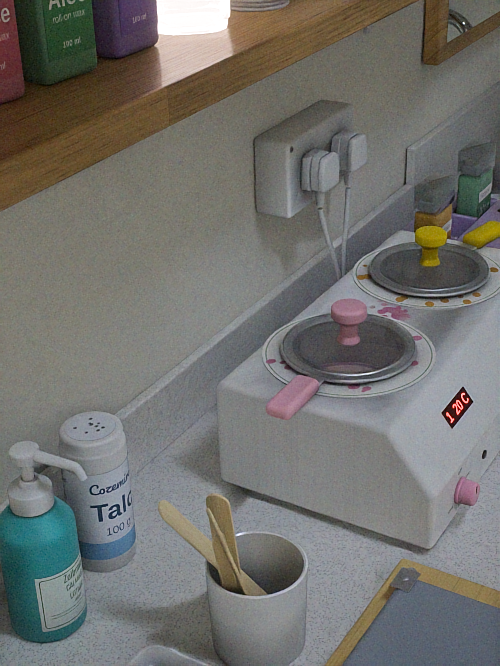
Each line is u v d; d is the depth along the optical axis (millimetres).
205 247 1102
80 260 935
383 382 966
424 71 1482
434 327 1053
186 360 1104
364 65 1321
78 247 928
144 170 985
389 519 943
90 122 680
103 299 975
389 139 1432
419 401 946
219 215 1112
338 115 1196
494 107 1712
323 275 1316
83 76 767
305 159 1142
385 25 1346
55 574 837
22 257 871
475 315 1071
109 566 933
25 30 733
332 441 939
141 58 804
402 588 864
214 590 810
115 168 948
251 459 998
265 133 1143
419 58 1458
